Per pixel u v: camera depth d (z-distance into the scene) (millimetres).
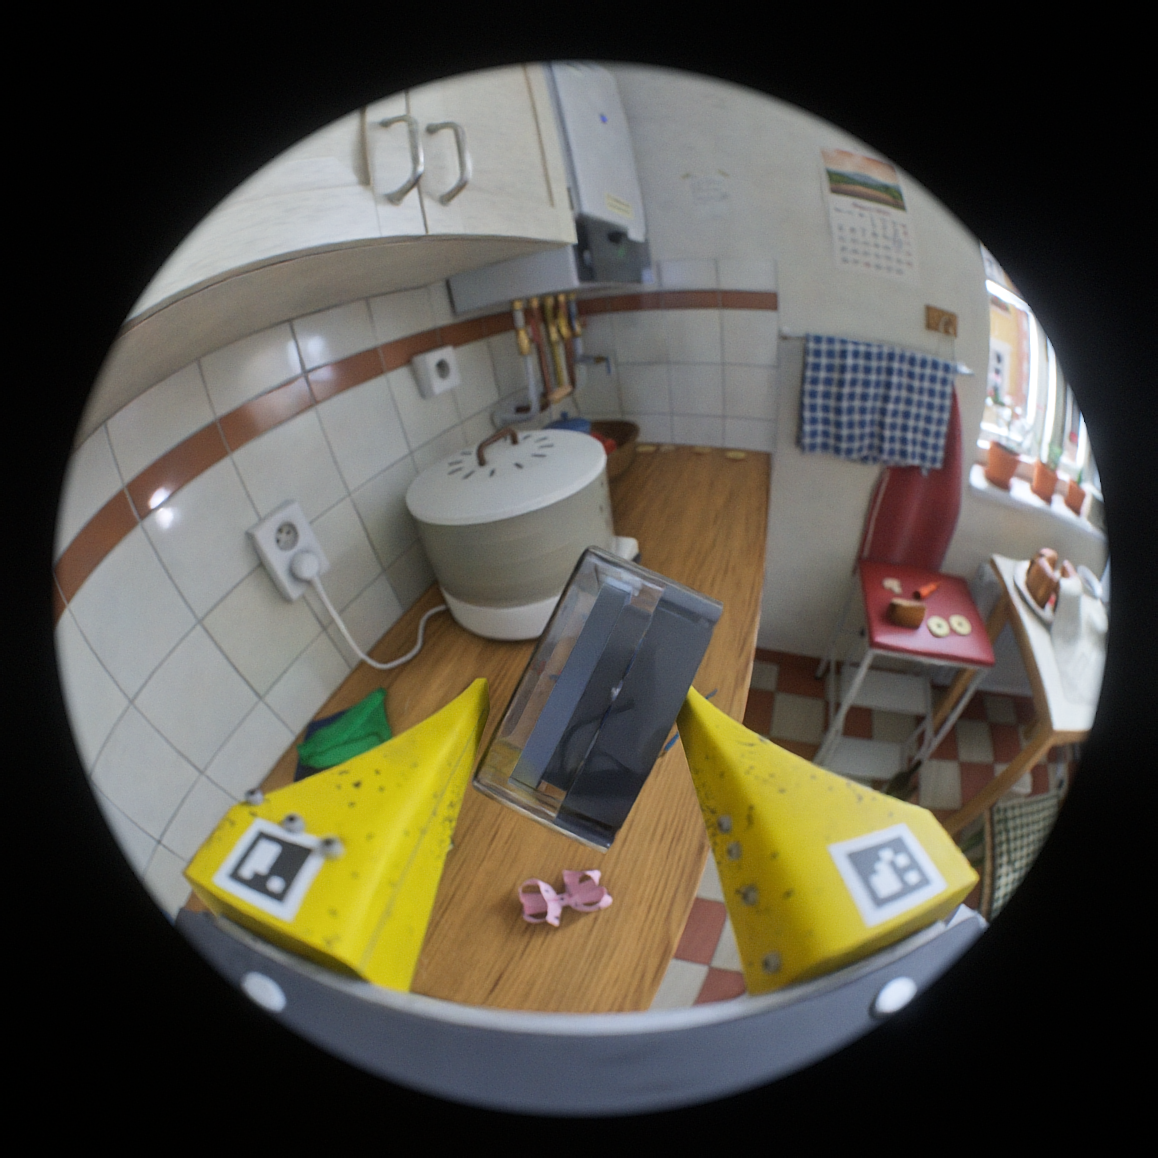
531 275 589
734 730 97
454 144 230
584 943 300
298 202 142
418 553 752
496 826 411
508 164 304
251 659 457
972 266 434
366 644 662
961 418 733
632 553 679
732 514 833
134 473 260
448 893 350
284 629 507
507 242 382
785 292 779
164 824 287
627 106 527
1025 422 611
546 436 637
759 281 783
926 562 980
